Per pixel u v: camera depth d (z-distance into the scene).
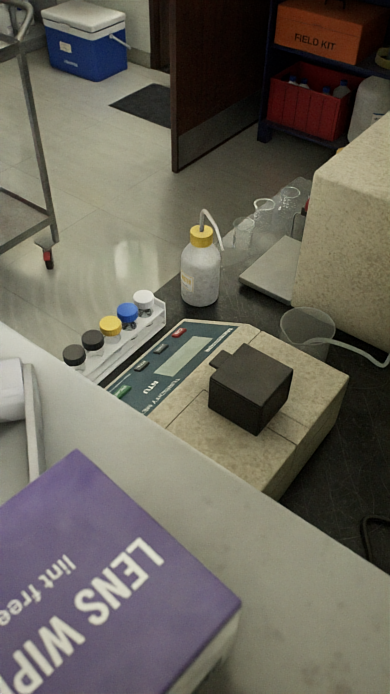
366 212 0.758
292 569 0.352
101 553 0.280
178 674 0.245
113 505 0.297
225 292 0.980
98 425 0.423
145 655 0.249
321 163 3.059
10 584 0.269
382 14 2.675
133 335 0.858
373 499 0.719
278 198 1.180
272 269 0.992
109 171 2.970
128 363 0.867
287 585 0.346
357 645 0.323
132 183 2.895
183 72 2.628
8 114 3.387
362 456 0.762
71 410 0.432
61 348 2.118
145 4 3.619
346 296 0.860
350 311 0.872
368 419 0.803
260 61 3.087
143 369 0.773
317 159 3.087
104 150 3.117
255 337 0.761
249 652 0.320
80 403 0.436
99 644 0.252
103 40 3.588
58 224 2.646
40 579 0.271
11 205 2.354
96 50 3.580
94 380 0.839
